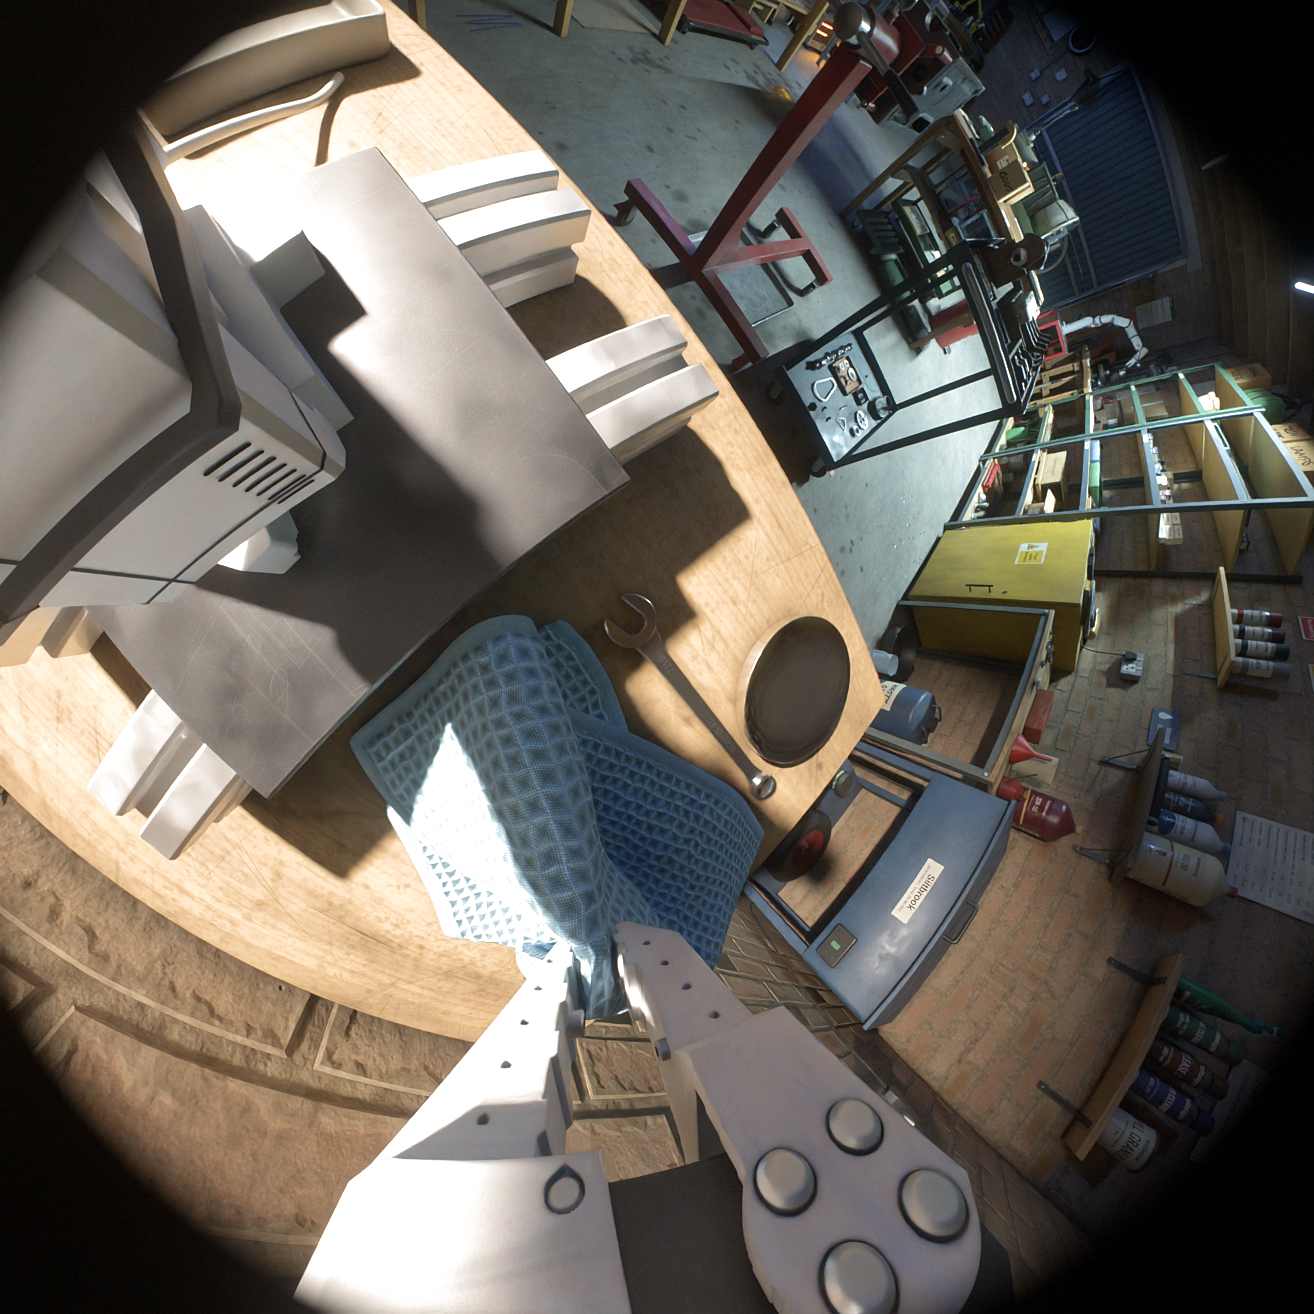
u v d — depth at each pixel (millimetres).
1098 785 777
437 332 68
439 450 76
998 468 2123
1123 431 1169
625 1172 119
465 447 79
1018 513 1476
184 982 61
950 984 711
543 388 84
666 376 106
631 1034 263
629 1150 137
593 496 97
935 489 1804
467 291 68
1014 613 1206
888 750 1564
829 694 213
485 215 67
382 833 120
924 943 601
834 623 221
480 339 74
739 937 796
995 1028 537
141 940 56
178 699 52
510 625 98
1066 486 1520
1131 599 1023
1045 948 600
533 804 78
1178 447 1109
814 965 722
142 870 65
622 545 150
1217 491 722
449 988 140
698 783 168
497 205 67
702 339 997
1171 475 954
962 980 697
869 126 1203
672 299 923
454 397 75
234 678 60
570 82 540
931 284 783
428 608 82
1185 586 821
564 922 65
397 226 54
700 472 161
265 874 95
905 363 1543
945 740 1381
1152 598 937
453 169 57
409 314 64
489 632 95
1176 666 735
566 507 94
